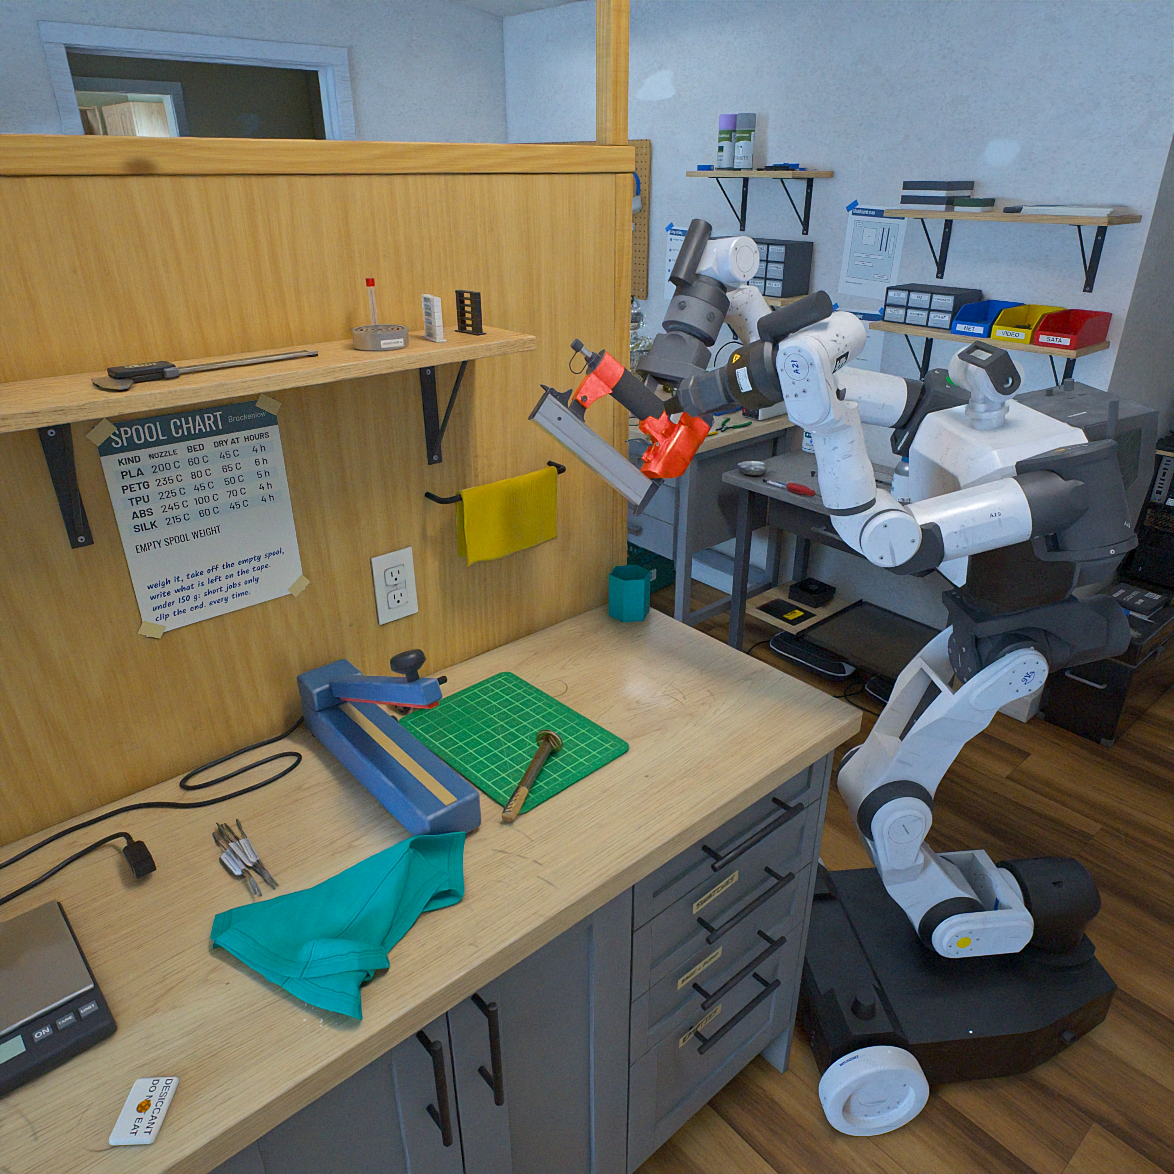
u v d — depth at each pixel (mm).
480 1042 1046
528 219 1300
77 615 1063
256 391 969
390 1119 994
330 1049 839
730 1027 1415
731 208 3191
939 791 2575
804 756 1278
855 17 2649
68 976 880
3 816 1083
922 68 2545
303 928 956
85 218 936
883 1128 1646
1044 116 2344
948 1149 1636
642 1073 1356
